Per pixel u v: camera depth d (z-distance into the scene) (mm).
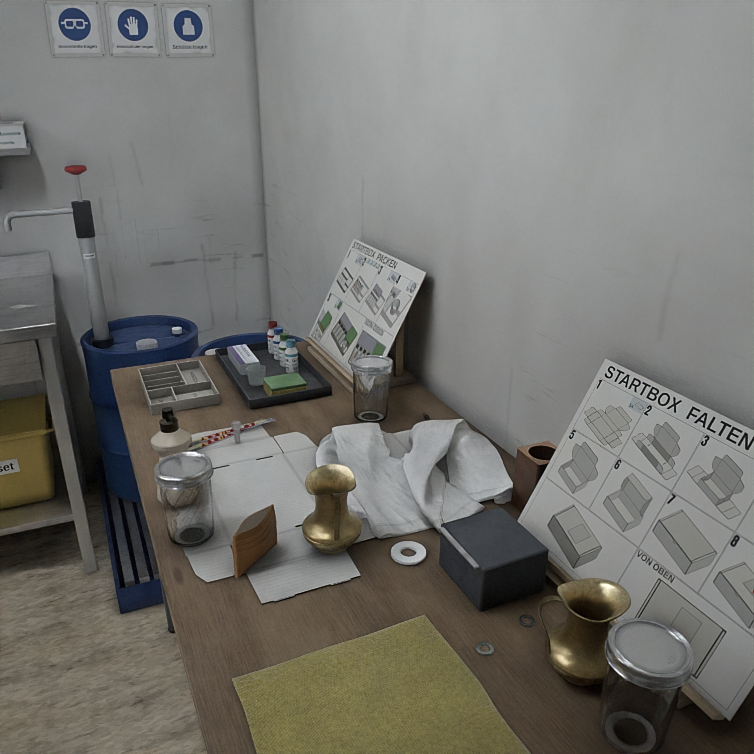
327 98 1952
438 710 794
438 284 1539
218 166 2615
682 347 936
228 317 2852
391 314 1604
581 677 796
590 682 797
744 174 805
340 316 1813
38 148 2342
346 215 1966
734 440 843
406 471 1259
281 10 2185
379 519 1127
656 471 920
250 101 2576
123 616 2133
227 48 2475
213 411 1540
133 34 2330
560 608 954
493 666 857
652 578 879
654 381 994
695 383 925
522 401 1312
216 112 2541
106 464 2501
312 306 2384
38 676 1904
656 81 898
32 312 2060
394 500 1193
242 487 1241
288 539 1098
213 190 2640
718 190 841
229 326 2868
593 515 983
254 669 853
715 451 859
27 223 2413
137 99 2415
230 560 1048
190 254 2693
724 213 839
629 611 892
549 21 1066
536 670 851
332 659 865
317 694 815
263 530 1020
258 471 1293
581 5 997
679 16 847
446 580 1010
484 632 912
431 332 1607
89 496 2767
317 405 1569
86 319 2618
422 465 1246
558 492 1048
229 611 949
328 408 1554
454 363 1531
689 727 769
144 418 1506
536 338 1239
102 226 2521
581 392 1149
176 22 2371
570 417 1186
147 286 2669
